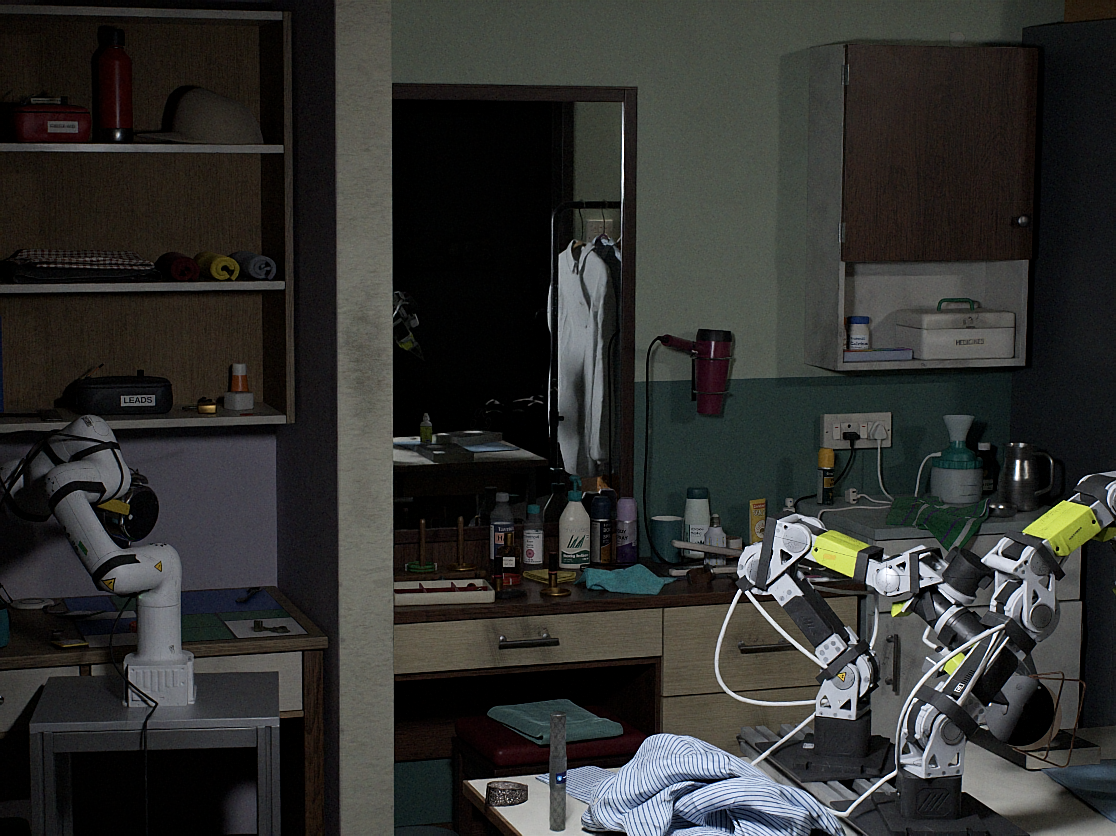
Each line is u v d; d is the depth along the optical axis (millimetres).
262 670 4429
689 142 5166
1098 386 5102
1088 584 5170
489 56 4993
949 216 5173
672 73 5133
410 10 4924
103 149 4489
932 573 3217
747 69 5190
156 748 3934
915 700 3029
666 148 5150
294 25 4604
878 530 4922
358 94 4273
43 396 4765
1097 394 5107
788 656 4906
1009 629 3010
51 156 4712
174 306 4830
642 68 5109
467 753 4842
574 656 4747
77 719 3929
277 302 4722
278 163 4662
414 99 4905
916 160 5130
